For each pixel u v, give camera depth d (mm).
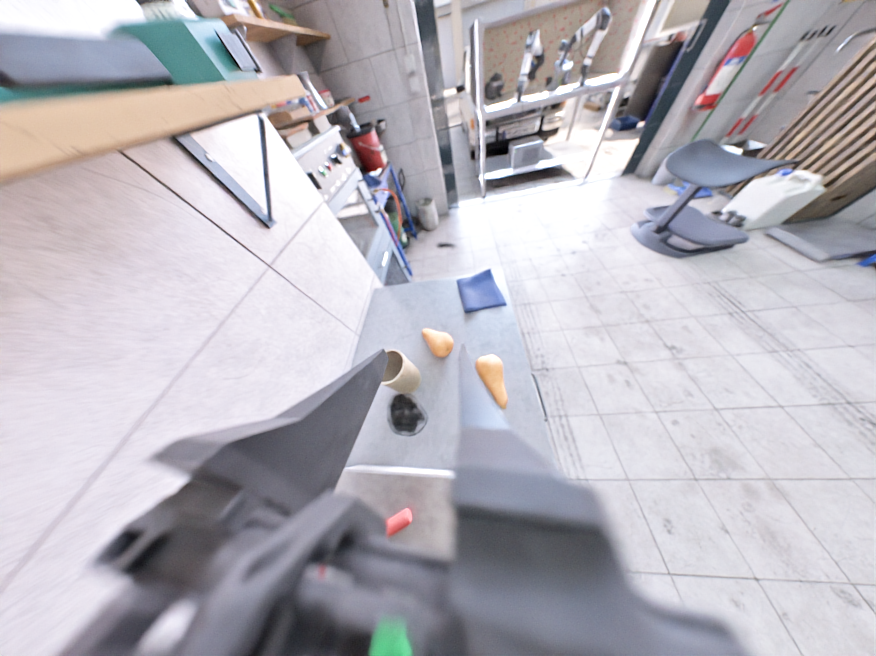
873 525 708
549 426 1056
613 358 1201
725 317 1227
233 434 60
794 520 744
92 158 195
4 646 139
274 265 366
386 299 685
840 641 601
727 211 1632
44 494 157
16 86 108
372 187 1381
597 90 1929
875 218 1353
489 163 2924
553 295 1561
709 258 1507
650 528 793
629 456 929
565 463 955
